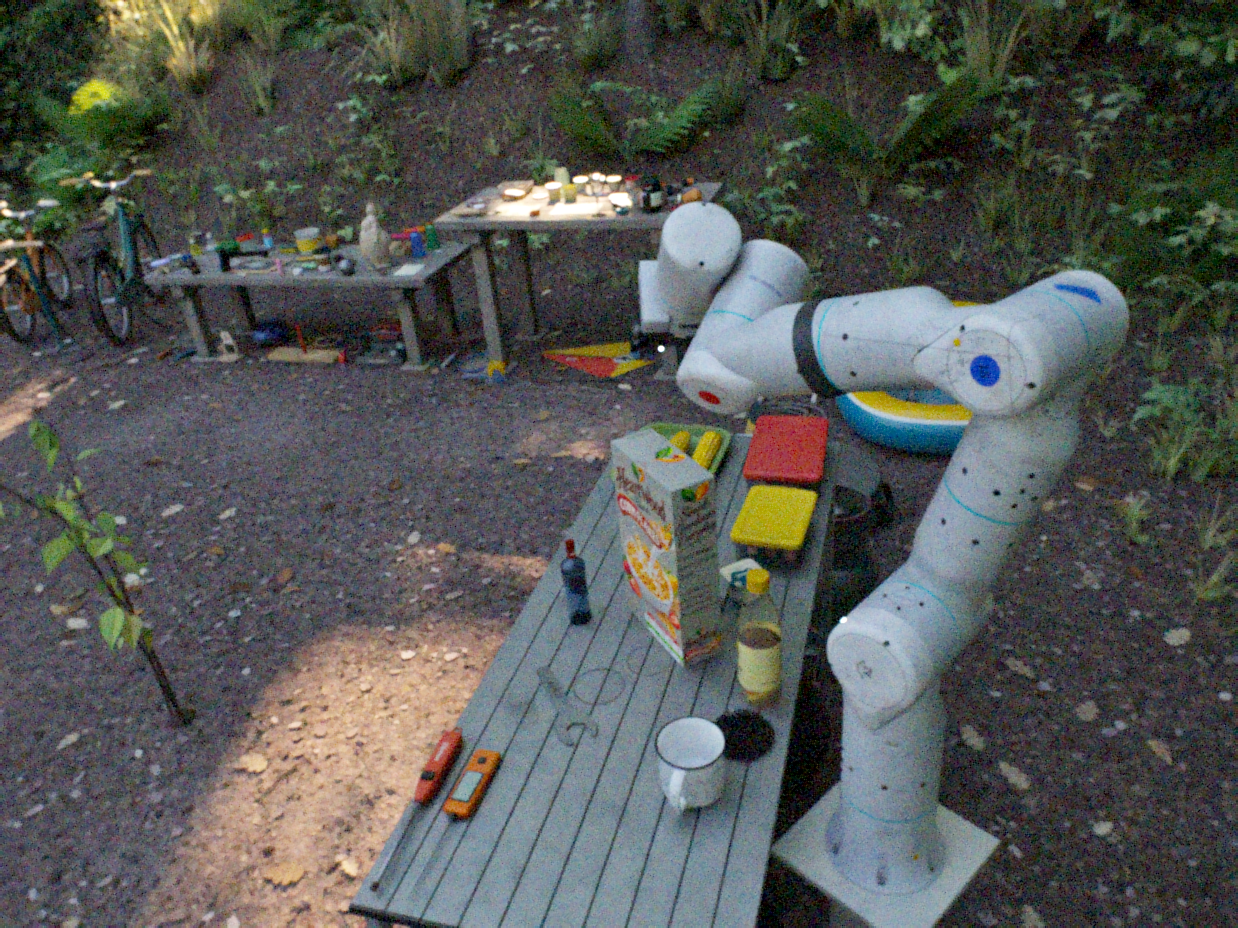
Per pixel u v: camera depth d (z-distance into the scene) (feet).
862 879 4.083
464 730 4.511
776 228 17.681
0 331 17.096
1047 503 10.408
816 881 4.138
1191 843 6.606
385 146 20.339
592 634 5.048
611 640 4.992
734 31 18.884
